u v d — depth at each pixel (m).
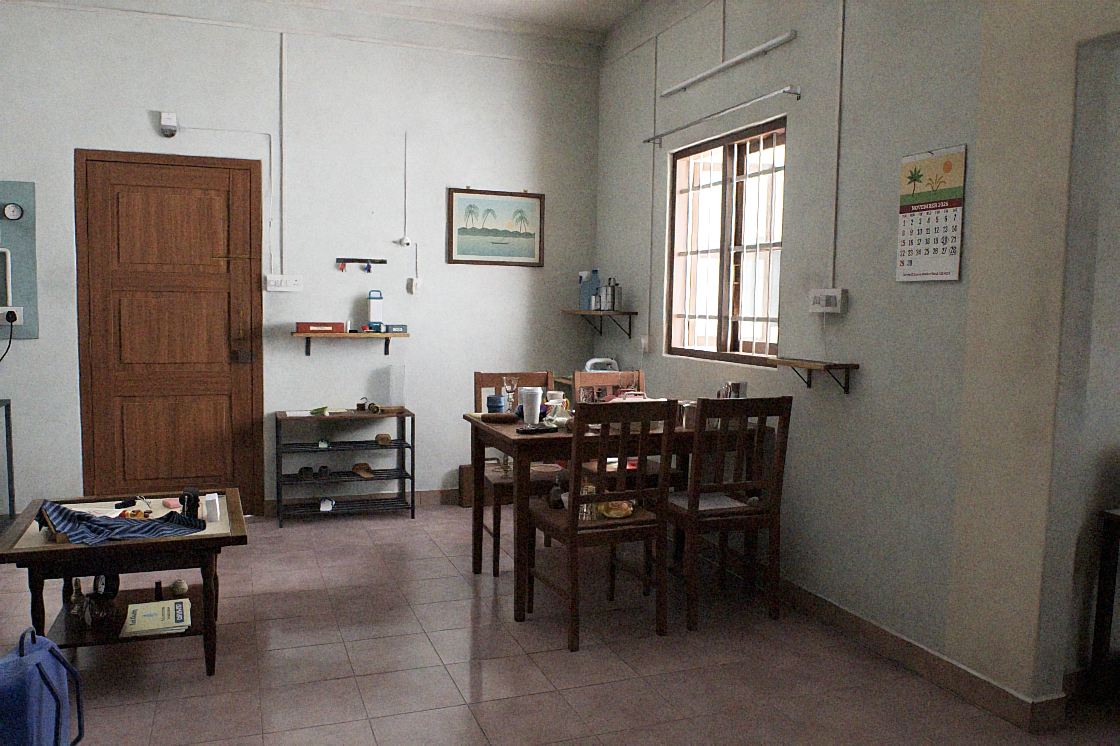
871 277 3.117
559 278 5.420
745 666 2.959
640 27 4.845
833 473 3.334
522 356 5.378
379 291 4.968
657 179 4.684
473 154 5.148
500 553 4.265
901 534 2.991
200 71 4.567
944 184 2.770
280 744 2.370
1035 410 2.472
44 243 4.375
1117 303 2.623
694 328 4.619
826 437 3.372
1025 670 2.508
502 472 4.066
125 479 4.624
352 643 3.097
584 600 3.604
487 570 3.988
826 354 3.248
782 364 3.361
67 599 3.035
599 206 5.429
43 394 4.437
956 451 2.754
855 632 3.212
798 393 3.538
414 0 4.803
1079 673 2.708
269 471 4.890
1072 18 2.328
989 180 2.612
